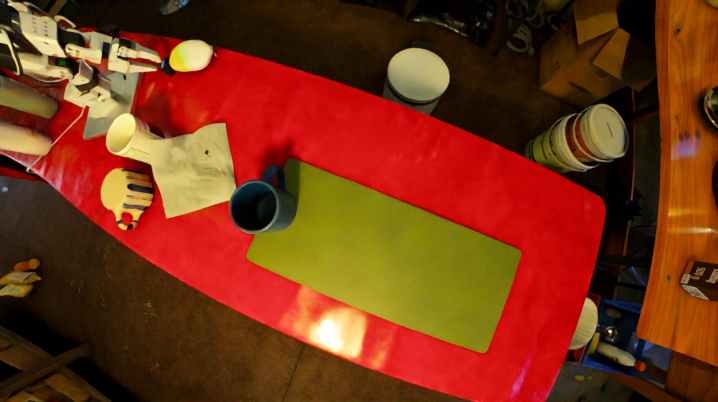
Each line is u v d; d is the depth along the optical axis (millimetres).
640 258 445
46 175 386
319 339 351
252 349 1047
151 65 379
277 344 1052
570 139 851
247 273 363
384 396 1021
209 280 361
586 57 870
